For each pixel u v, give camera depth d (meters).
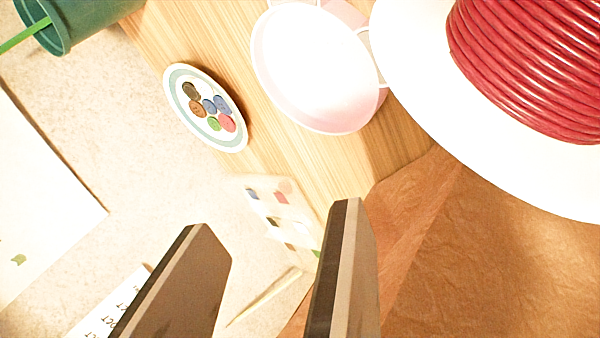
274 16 0.256
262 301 0.569
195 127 0.438
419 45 0.120
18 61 0.337
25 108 0.346
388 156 0.306
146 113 0.448
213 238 0.112
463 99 0.108
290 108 0.309
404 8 0.132
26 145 0.346
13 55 0.333
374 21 0.124
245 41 0.303
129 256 0.439
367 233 0.094
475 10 0.105
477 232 0.173
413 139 0.277
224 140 0.423
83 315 0.397
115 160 0.422
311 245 0.484
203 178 0.515
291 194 0.449
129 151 0.434
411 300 0.138
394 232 0.256
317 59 0.263
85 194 0.395
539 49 0.090
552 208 0.091
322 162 0.366
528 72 0.096
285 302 0.654
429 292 0.143
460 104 0.107
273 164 0.425
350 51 0.242
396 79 0.108
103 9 0.293
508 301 0.152
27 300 0.352
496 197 0.185
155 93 0.455
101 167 0.410
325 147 0.345
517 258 0.167
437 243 0.158
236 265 0.566
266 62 0.294
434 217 0.168
